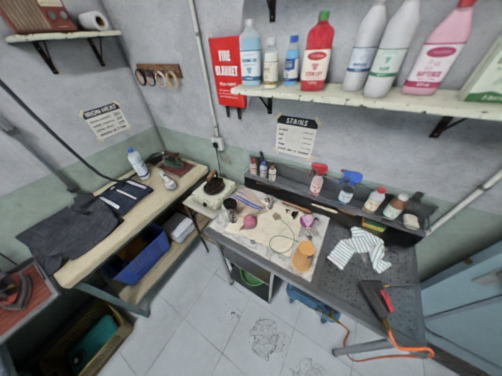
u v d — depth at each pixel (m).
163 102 1.273
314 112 0.764
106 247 0.920
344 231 0.853
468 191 0.649
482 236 0.717
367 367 1.115
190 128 1.294
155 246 1.366
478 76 0.412
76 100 1.050
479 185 0.617
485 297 0.652
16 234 1.011
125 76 1.224
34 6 0.747
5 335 0.663
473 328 0.775
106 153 1.272
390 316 0.599
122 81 1.218
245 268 1.072
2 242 0.975
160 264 1.443
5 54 0.801
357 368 1.114
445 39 0.418
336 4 0.536
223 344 1.242
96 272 1.431
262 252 0.791
